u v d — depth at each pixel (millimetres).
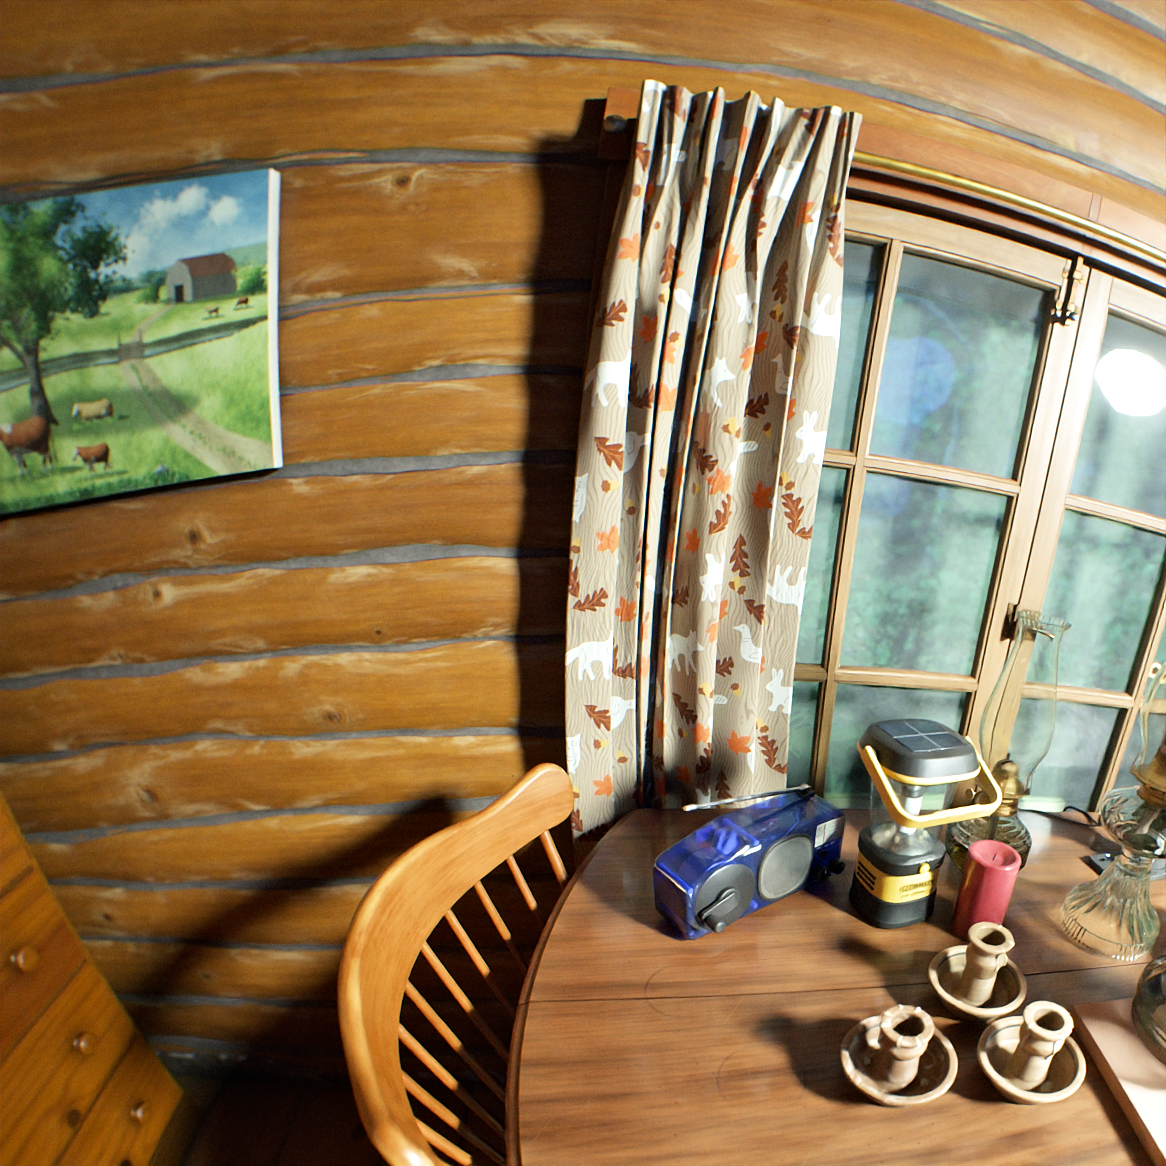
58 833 650
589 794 883
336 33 281
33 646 496
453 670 798
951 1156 532
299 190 374
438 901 591
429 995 1091
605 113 430
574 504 666
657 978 648
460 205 460
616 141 455
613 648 791
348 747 801
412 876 551
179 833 753
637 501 681
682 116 413
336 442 570
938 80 501
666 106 400
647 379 598
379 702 780
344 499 615
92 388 371
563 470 703
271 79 282
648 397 608
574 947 660
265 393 483
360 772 823
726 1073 566
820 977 694
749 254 545
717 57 437
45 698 541
